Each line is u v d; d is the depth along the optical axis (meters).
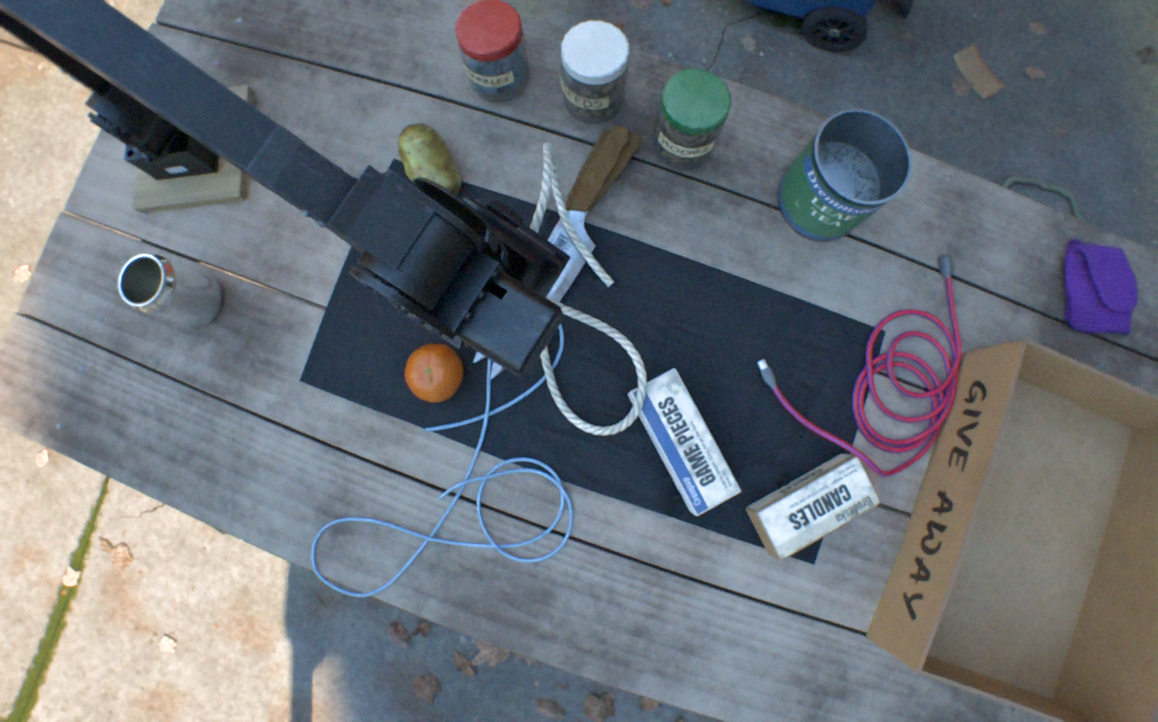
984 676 0.674
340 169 0.363
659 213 0.756
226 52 0.789
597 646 0.697
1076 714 0.636
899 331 0.737
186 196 0.746
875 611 0.698
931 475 0.698
